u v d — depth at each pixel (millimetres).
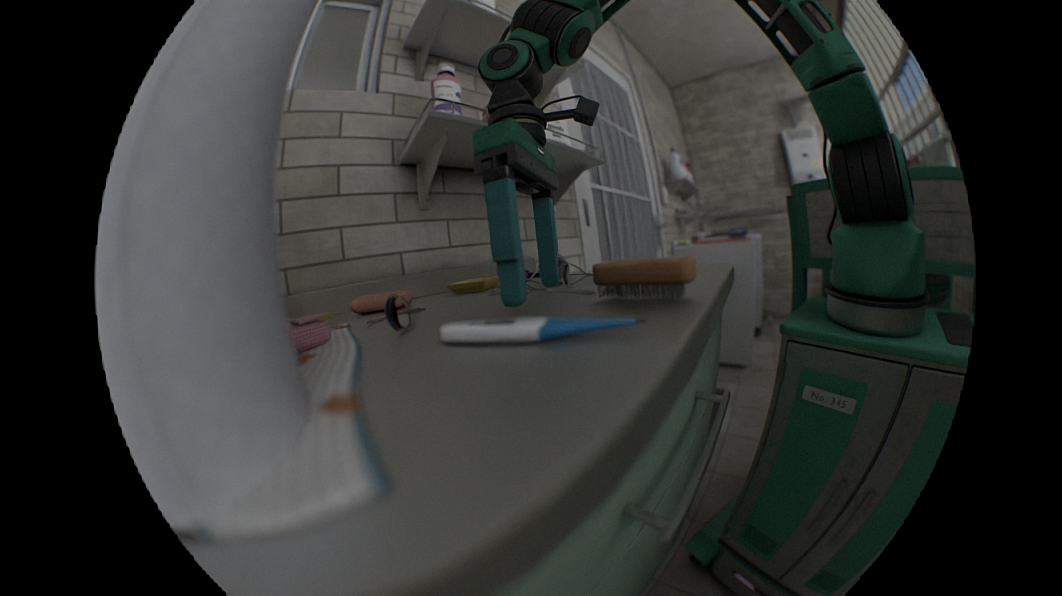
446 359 128
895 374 81
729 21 1029
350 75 424
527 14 202
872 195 118
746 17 913
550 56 238
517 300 227
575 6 187
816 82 128
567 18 192
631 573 168
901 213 85
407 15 411
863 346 130
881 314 114
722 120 1922
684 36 1354
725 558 256
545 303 253
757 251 1571
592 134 975
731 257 1298
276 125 57
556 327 136
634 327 139
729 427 868
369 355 143
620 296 230
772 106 1485
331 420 64
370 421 70
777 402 243
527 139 226
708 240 1761
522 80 235
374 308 327
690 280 168
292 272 324
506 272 227
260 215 52
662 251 1465
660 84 1952
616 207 1073
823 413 170
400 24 405
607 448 56
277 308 61
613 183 1086
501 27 431
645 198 1323
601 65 1105
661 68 1861
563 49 223
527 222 701
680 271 168
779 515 185
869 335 128
